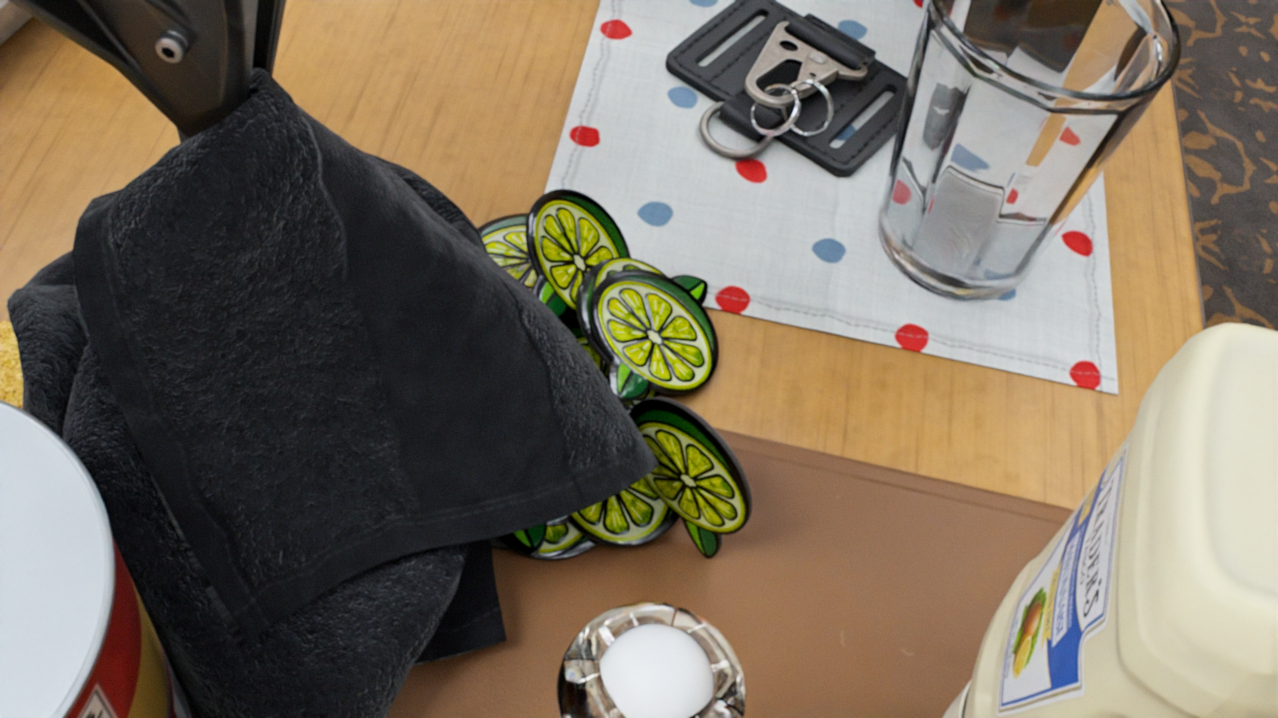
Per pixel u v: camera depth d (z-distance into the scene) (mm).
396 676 313
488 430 316
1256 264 1528
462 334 307
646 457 341
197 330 281
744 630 359
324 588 317
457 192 441
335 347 302
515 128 461
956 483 395
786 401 407
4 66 452
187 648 298
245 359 292
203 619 299
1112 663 238
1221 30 1793
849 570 373
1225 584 212
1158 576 222
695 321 411
